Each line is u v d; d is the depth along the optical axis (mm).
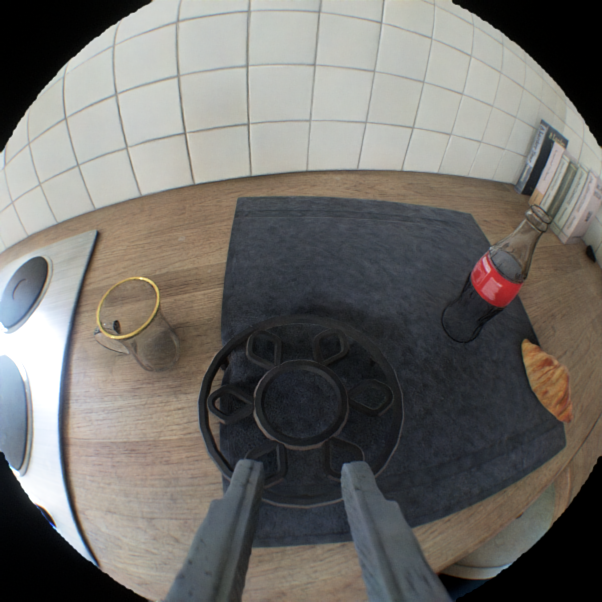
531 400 243
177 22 202
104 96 258
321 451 219
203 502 186
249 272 331
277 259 345
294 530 175
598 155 285
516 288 204
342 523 180
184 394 244
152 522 165
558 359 281
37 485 133
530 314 326
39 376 218
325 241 370
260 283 322
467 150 502
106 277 321
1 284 288
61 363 234
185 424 227
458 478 200
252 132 402
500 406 242
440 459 213
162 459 204
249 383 248
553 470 185
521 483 187
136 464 197
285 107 378
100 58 190
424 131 454
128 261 339
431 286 336
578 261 437
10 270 309
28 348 235
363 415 240
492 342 290
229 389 230
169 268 334
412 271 349
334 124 420
